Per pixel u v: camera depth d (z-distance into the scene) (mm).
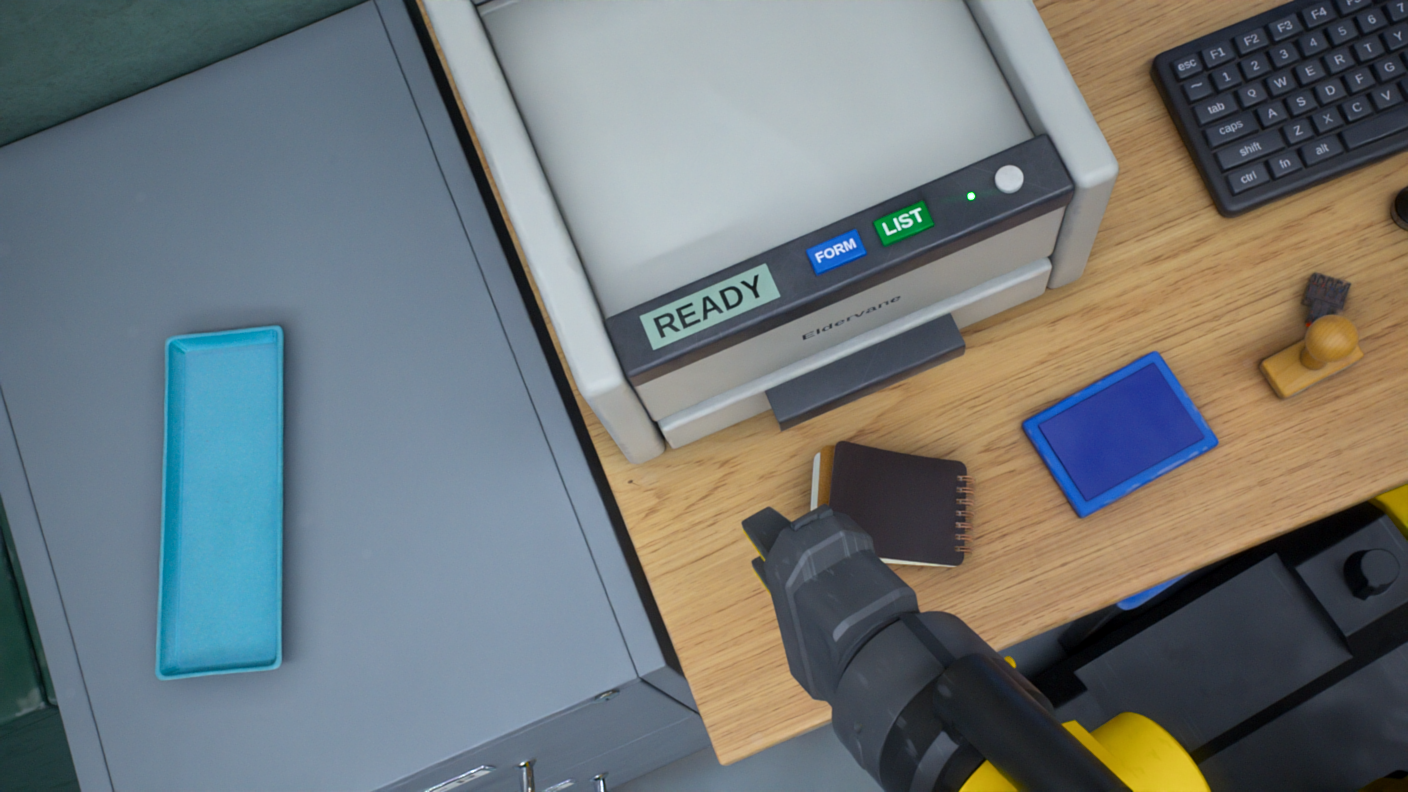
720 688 1086
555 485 1149
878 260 950
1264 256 1128
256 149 1250
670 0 1043
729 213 998
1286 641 1574
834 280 950
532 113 1032
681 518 1122
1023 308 1137
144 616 1156
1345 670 1568
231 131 1257
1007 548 1091
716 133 1014
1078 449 1091
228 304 1216
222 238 1232
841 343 1069
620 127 1023
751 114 1015
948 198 956
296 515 1164
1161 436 1087
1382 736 1562
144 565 1166
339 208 1229
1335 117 1128
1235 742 1568
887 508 1076
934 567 1093
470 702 1113
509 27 1051
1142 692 1575
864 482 1070
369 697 1121
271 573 1149
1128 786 648
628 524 1125
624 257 998
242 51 1279
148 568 1165
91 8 1168
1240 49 1146
